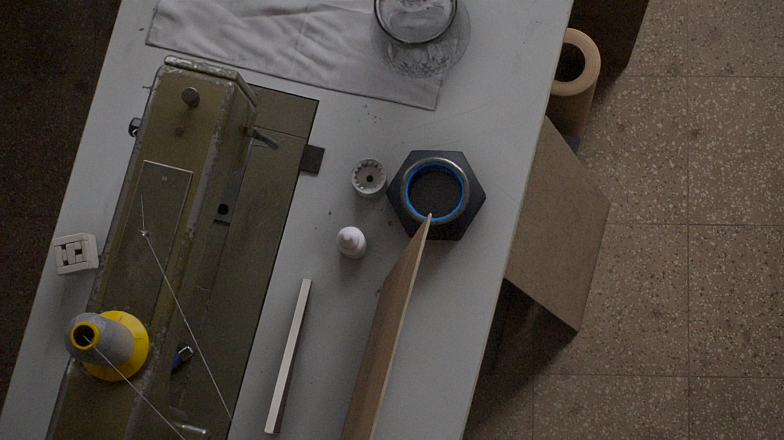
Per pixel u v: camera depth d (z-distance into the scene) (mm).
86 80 2758
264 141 1808
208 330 1914
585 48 2198
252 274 1920
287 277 1917
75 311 1928
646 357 2628
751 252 2641
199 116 1693
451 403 1883
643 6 2309
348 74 1947
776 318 2623
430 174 1923
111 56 1971
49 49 2771
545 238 2253
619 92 2693
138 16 1976
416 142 1930
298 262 1919
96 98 1965
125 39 1973
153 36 1970
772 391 2606
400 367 1893
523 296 2655
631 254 2653
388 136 1934
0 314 2710
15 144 2751
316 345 1903
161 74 1707
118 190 1946
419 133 1932
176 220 1671
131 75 1966
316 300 1911
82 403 1640
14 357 2698
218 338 1912
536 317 2649
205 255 1930
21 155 2747
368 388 1674
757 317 2625
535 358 2639
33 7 2784
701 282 2639
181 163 1686
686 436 2605
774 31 2691
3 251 2725
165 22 1971
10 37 2779
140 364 1637
